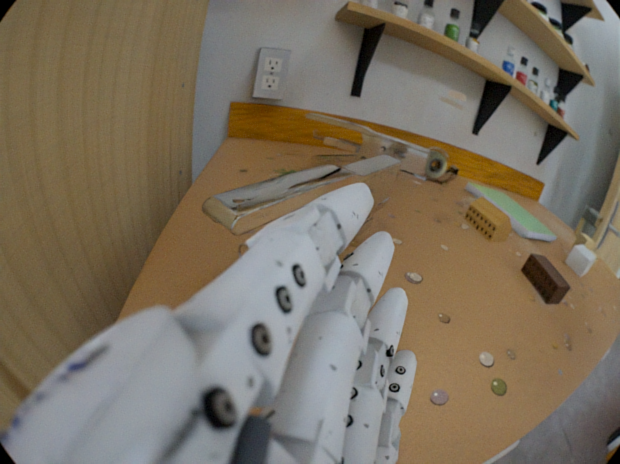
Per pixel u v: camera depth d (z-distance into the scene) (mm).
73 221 146
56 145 110
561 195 784
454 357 158
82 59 105
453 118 587
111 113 174
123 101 189
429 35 375
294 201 127
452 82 532
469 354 160
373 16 355
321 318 52
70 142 126
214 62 462
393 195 404
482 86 536
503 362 153
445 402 126
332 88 529
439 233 322
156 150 303
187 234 227
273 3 403
